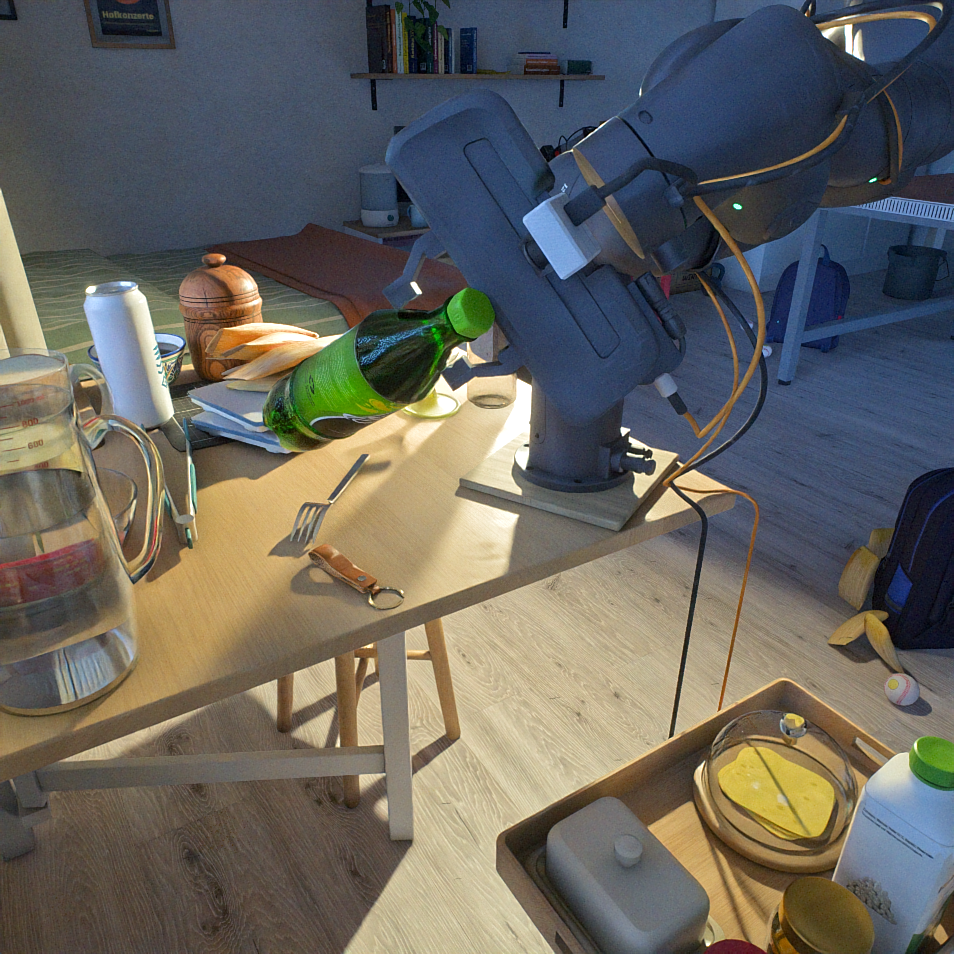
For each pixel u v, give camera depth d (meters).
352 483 0.811
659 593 1.902
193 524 0.701
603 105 4.207
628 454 0.775
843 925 0.588
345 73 3.423
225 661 0.563
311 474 0.829
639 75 4.256
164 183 3.208
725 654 1.701
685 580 1.951
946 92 0.587
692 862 0.742
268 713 1.537
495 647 1.718
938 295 4.543
